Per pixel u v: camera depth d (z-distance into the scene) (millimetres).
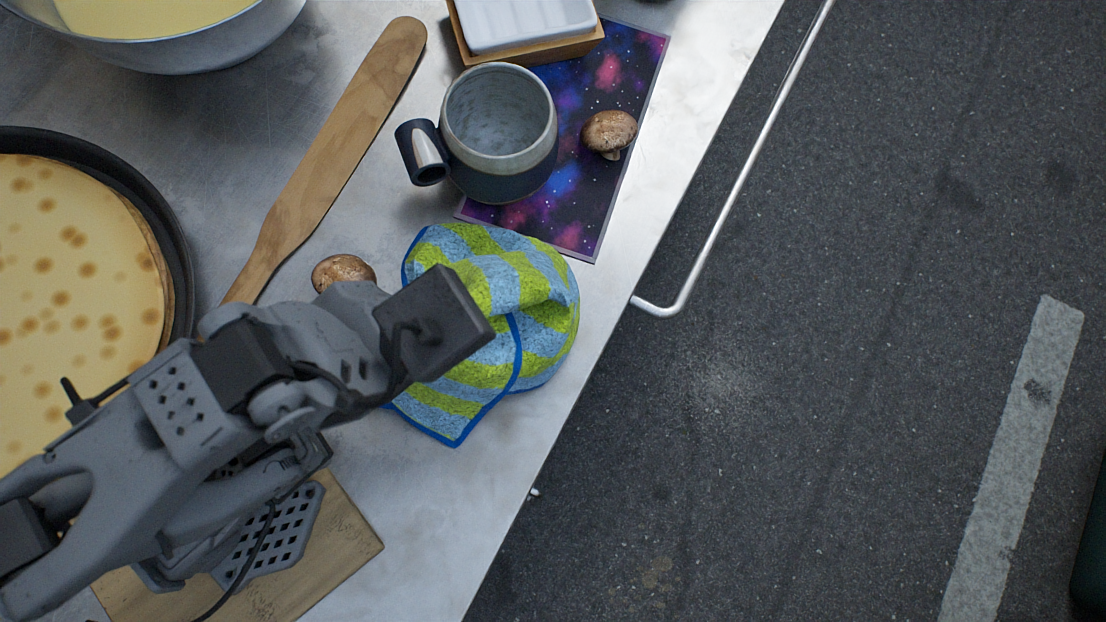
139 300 556
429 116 643
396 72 645
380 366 381
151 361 323
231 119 629
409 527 538
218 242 595
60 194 577
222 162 617
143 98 630
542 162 561
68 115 620
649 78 668
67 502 366
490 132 629
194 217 600
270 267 584
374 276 573
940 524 1440
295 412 320
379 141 632
